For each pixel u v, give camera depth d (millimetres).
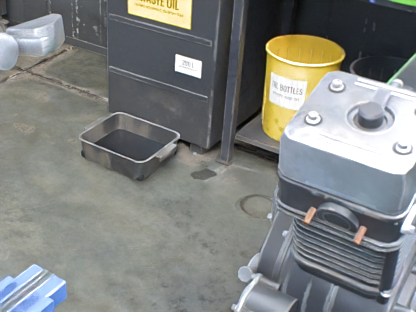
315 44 2741
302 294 959
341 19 2838
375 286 881
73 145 2972
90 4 3683
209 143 2823
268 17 2873
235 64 2602
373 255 833
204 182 2722
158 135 2923
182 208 2577
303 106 813
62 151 2931
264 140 2750
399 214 757
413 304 888
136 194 2657
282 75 2580
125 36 2840
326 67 2523
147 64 2832
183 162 2849
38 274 811
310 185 804
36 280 803
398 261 859
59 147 2959
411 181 729
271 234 1012
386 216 761
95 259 2334
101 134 2961
